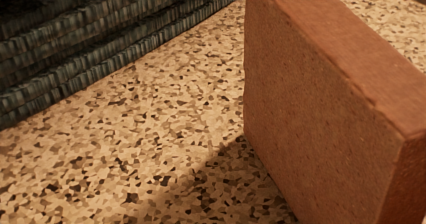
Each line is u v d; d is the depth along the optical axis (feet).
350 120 0.378
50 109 0.708
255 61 0.537
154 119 0.684
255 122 0.595
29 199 0.590
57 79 0.701
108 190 0.595
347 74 0.373
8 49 0.630
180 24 0.824
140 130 0.669
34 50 0.659
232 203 0.574
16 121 0.686
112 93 0.729
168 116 0.687
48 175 0.617
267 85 0.523
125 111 0.699
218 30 0.840
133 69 0.770
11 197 0.593
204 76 0.750
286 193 0.560
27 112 0.690
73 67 0.712
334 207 0.449
